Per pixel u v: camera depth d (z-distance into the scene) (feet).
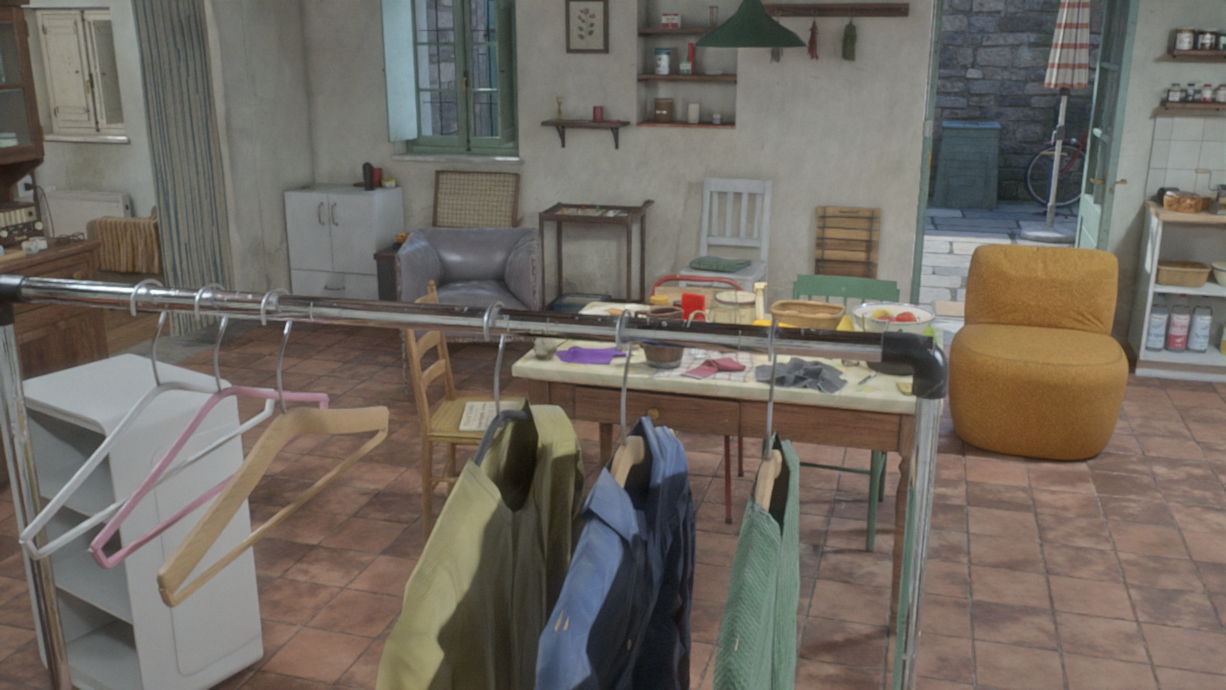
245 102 21.347
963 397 15.603
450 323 3.236
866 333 2.971
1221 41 17.998
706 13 21.325
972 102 37.059
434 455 15.593
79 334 15.345
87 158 25.293
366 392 18.241
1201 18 18.296
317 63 23.020
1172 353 18.982
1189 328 19.599
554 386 11.370
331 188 22.968
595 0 20.940
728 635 2.626
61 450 10.194
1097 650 10.753
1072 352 15.164
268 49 21.772
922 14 19.485
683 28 21.527
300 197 22.518
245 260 22.346
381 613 11.437
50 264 14.730
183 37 20.362
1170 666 10.491
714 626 11.186
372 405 17.621
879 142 20.293
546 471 3.625
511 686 3.455
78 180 25.538
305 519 13.593
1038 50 36.073
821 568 12.365
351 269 22.651
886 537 13.104
